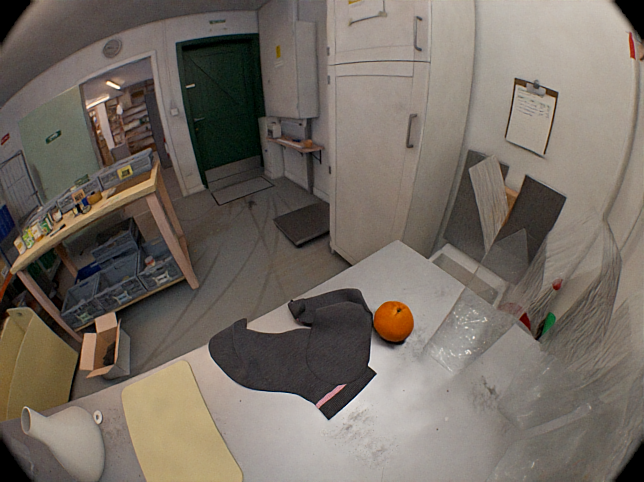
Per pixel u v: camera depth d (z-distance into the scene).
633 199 0.217
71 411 0.114
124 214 2.544
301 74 1.611
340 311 0.311
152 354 1.044
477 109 0.849
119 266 1.294
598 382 0.151
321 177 2.357
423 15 0.460
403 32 0.564
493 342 0.264
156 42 1.435
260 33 2.063
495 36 0.542
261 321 0.323
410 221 1.035
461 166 1.082
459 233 1.256
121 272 1.281
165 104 1.981
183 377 0.238
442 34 0.521
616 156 0.305
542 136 0.618
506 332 0.272
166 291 1.462
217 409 0.212
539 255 0.831
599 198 0.453
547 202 0.714
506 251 1.006
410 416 0.204
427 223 1.189
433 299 0.343
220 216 2.297
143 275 1.179
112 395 0.186
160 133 3.626
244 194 2.685
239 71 2.458
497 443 0.145
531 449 0.114
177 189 3.038
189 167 2.620
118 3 0.540
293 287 1.519
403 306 0.280
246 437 0.188
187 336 1.182
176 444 0.161
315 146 2.114
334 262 1.705
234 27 1.870
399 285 0.372
